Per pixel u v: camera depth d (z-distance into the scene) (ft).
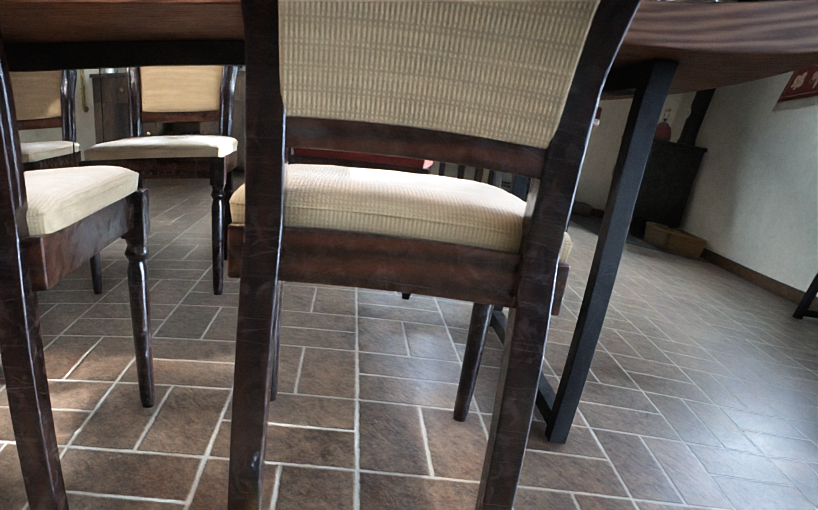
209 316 5.137
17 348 2.034
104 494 2.974
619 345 5.516
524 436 2.287
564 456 3.578
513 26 1.402
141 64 3.283
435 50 1.485
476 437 3.676
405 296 5.884
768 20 2.002
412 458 3.421
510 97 1.563
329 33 1.480
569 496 3.222
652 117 2.403
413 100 1.619
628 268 9.205
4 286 1.911
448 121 1.659
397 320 5.342
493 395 4.198
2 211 1.755
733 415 4.456
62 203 1.963
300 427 3.623
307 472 3.238
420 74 1.549
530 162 1.720
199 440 3.438
